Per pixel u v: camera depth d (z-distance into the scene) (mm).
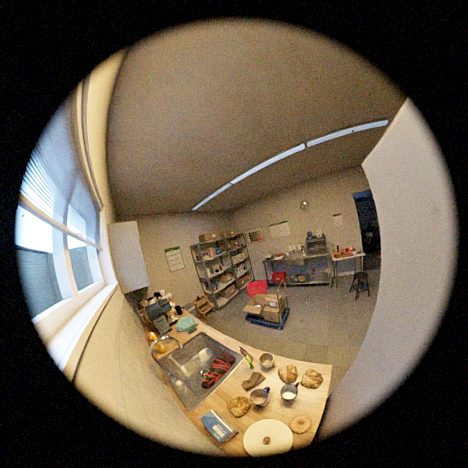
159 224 2178
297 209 2715
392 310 53
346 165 1553
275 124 729
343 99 285
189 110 459
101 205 534
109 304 305
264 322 1563
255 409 147
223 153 1070
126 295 774
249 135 859
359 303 1110
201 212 3183
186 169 1160
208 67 185
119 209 1288
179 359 545
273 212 3146
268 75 259
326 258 2406
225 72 235
